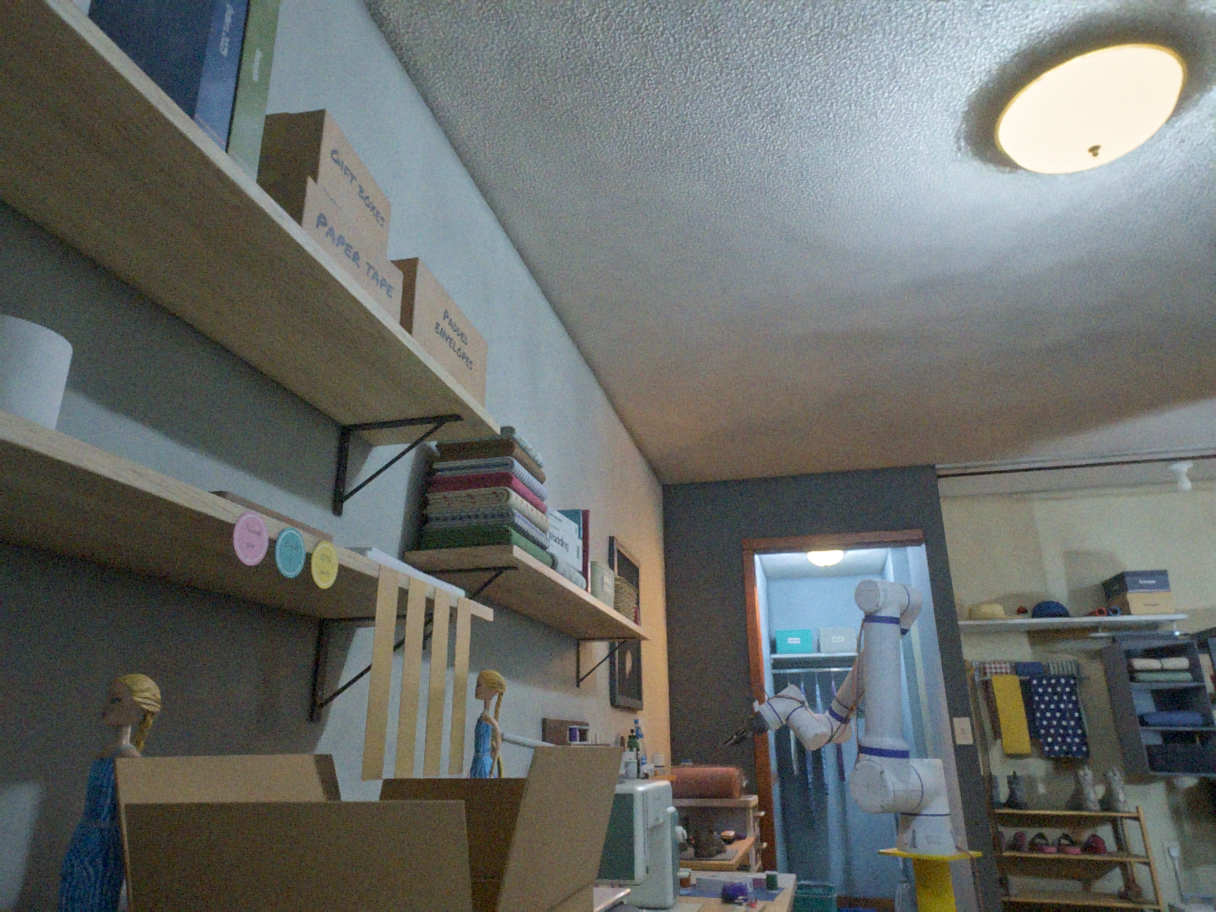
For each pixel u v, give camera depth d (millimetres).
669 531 4498
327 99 1469
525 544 1638
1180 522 4510
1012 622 4236
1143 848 4109
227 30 870
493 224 2252
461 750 1197
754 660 4169
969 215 2287
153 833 602
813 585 7058
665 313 2779
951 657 3976
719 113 1913
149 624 979
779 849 5706
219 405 1125
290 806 580
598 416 3250
